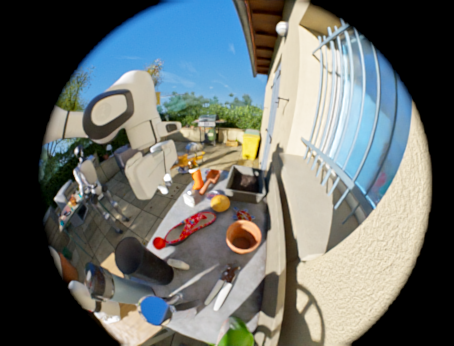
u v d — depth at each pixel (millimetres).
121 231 972
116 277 92
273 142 1099
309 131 521
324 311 67
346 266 92
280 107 824
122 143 2521
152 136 179
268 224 463
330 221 236
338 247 134
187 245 375
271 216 442
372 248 56
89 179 498
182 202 554
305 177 420
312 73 304
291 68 419
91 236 654
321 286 124
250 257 359
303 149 595
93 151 1383
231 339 55
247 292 252
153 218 1324
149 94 132
